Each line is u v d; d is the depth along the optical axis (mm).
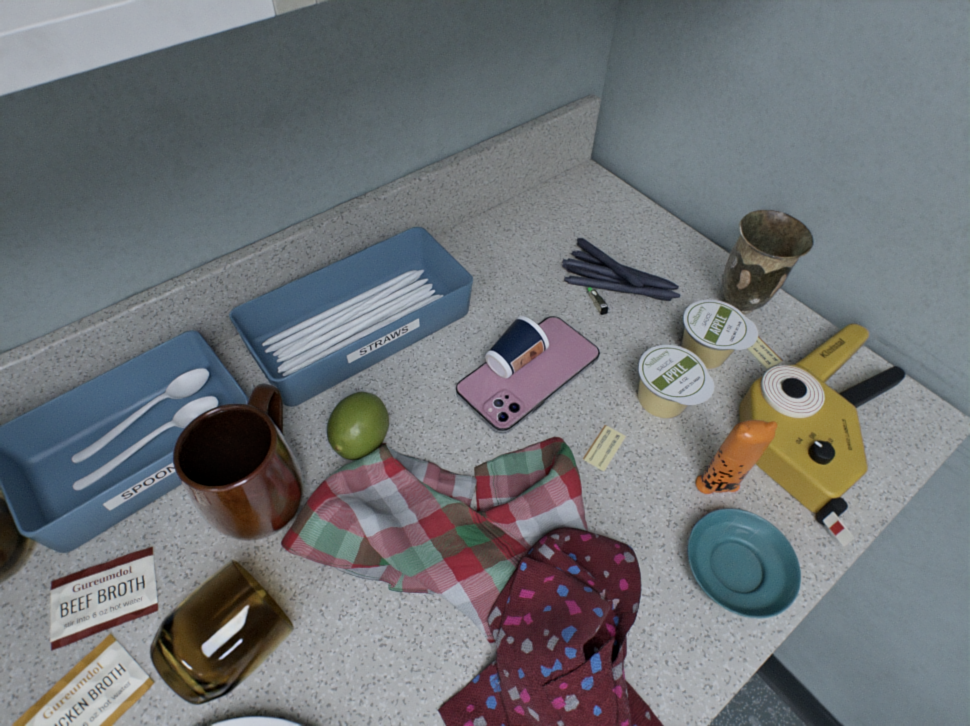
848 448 610
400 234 759
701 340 681
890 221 676
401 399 684
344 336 715
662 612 553
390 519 571
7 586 553
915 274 682
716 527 590
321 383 668
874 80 621
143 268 626
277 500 531
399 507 590
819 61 653
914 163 629
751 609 544
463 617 546
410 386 695
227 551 577
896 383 684
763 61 700
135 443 638
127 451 623
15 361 580
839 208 714
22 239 536
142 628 534
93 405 634
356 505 568
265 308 703
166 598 550
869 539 599
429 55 680
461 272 731
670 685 517
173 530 588
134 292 637
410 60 669
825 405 641
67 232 557
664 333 751
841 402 644
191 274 653
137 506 588
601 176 937
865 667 1077
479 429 663
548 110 861
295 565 570
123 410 659
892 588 936
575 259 826
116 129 528
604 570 539
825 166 703
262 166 637
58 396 605
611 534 596
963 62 557
